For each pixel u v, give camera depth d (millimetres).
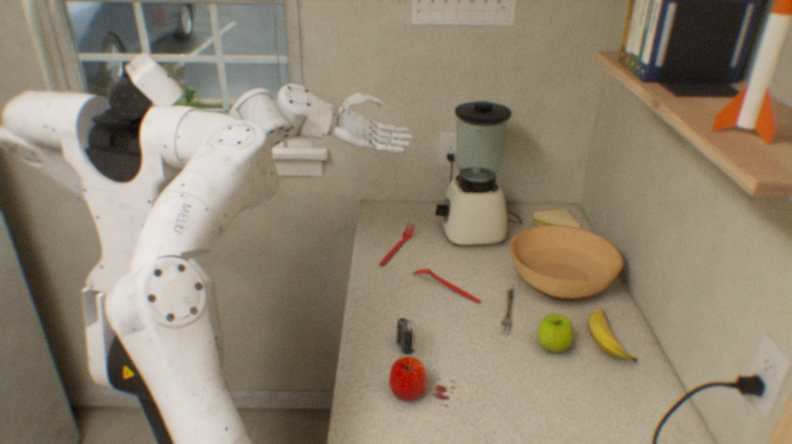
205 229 758
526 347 1296
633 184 1476
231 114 1188
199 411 695
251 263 2033
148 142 929
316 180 1879
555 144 1814
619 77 1064
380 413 1127
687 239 1199
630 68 1046
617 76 1074
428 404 1148
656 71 981
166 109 939
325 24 1649
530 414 1129
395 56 1690
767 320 939
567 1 1614
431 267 1568
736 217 1028
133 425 2264
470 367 1239
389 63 1699
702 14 933
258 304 2117
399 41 1669
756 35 979
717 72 976
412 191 1895
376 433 1086
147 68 916
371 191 1896
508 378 1212
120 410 2328
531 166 1850
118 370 1102
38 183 1893
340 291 2086
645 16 986
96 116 985
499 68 1704
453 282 1509
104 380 1125
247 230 1970
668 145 1289
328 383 2297
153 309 676
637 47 1017
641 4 1003
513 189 1889
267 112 1176
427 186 1886
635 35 1026
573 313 1402
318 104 1231
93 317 1111
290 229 1967
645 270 1399
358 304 1424
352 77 1720
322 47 1679
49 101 991
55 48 1755
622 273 1540
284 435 2229
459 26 1648
